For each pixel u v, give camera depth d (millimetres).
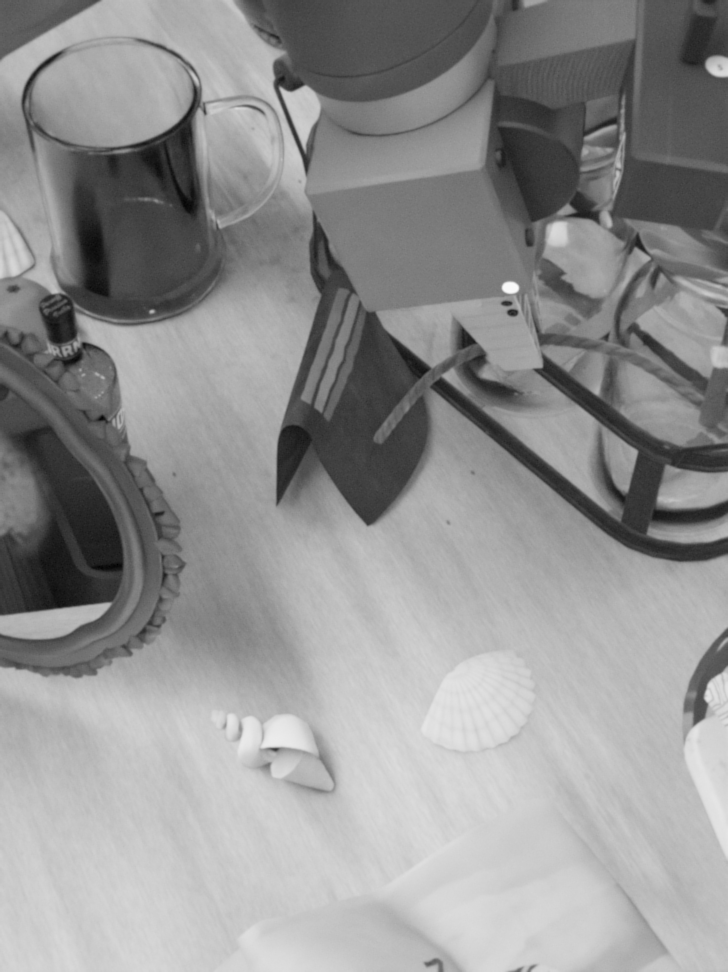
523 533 748
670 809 660
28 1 368
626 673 701
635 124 403
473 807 660
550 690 695
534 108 450
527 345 552
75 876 640
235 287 848
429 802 661
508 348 555
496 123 446
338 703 690
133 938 624
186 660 704
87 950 621
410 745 678
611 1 436
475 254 461
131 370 811
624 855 647
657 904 634
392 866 644
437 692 685
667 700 692
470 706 678
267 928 553
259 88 952
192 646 708
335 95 437
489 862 632
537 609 721
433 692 694
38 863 644
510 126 446
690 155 397
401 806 660
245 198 892
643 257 864
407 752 676
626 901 629
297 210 886
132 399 798
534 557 739
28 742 678
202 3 1005
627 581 731
